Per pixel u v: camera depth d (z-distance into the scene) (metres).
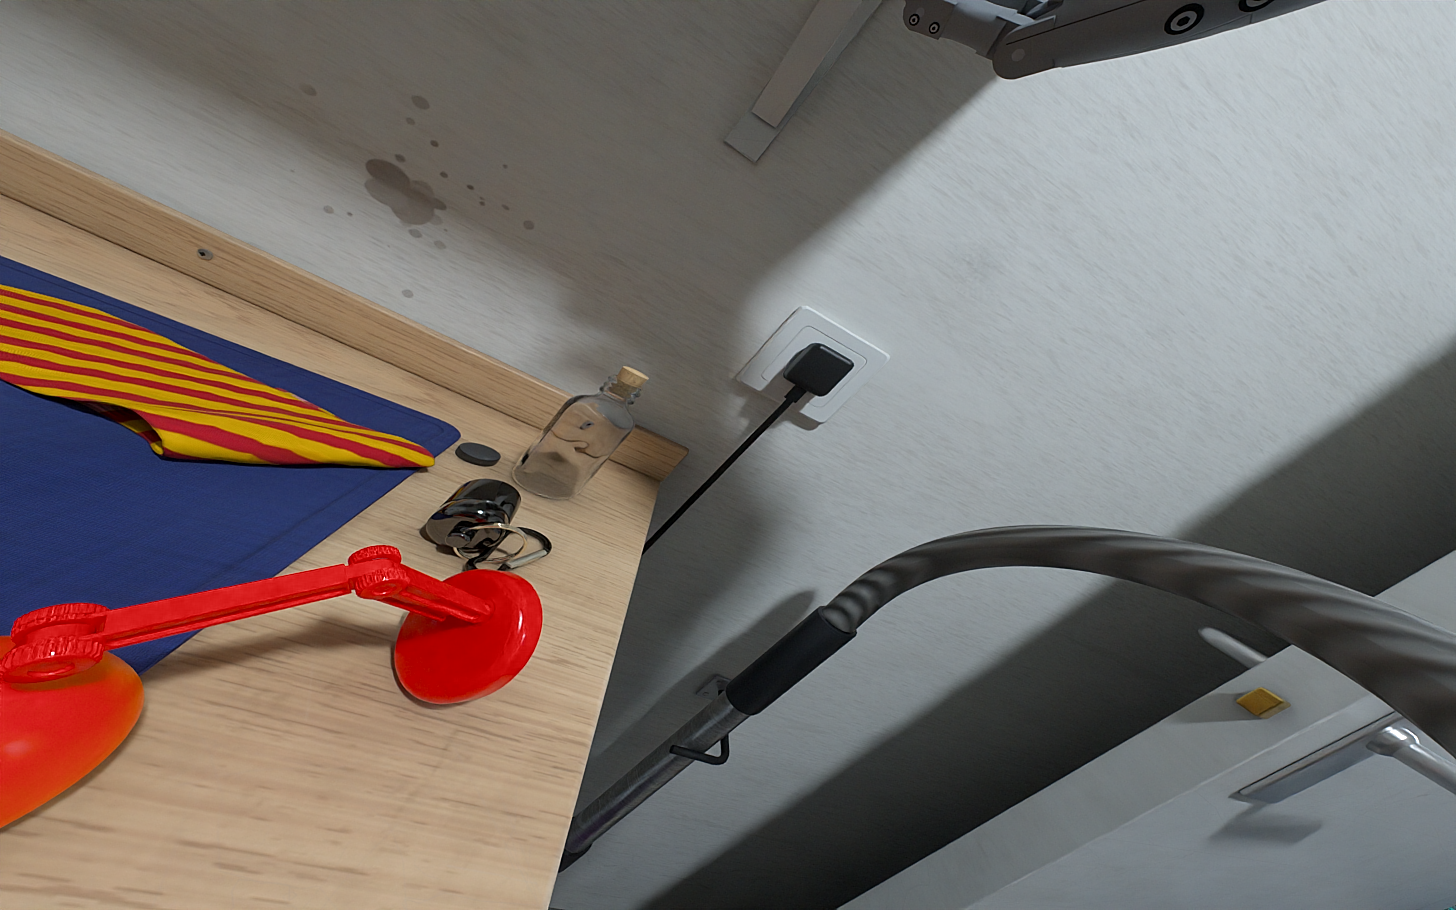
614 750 0.533
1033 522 0.433
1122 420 0.393
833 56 0.272
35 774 0.069
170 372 0.188
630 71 0.273
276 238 0.297
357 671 0.123
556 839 0.111
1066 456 0.405
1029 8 0.160
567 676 0.155
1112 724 0.573
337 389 0.247
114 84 0.260
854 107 0.288
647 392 0.356
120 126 0.268
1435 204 0.335
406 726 0.117
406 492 0.201
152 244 0.279
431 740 0.117
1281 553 0.470
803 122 0.289
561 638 0.169
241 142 0.275
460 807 0.107
